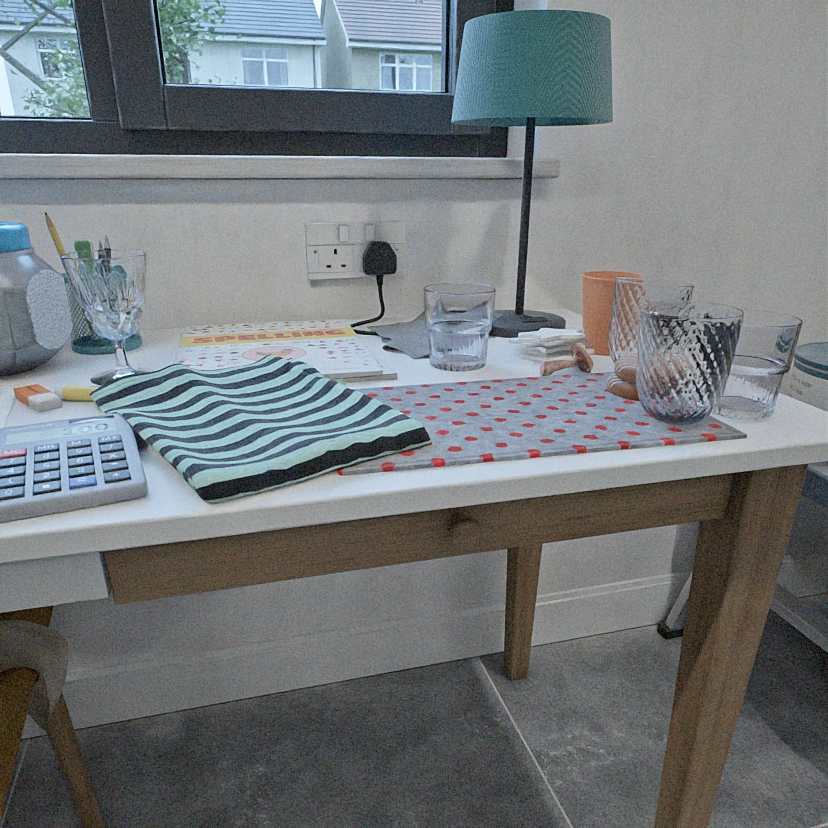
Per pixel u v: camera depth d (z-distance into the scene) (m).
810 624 1.123
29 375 0.759
